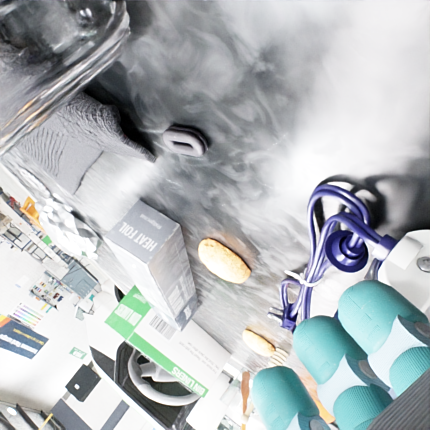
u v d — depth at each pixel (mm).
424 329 85
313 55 126
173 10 147
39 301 12329
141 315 753
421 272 137
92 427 6977
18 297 11506
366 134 138
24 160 561
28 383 13530
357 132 140
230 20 135
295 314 266
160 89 196
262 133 174
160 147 250
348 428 88
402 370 78
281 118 159
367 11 104
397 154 136
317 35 119
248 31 134
